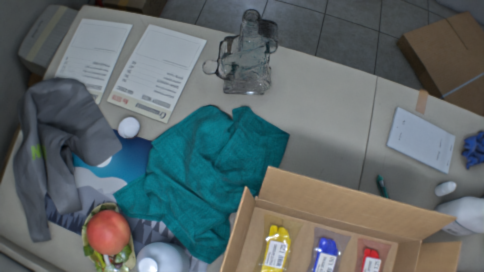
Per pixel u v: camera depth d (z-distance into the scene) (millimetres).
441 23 1806
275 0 1907
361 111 733
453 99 1652
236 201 630
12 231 620
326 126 719
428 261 512
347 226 597
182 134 687
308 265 630
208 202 640
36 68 1344
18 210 635
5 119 1372
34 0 1318
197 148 657
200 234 623
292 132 712
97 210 635
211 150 680
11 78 1341
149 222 645
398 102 744
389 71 1797
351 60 1804
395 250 642
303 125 718
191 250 631
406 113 729
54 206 643
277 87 741
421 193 683
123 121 687
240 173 655
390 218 507
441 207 637
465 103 1650
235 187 663
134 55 751
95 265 584
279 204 568
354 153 704
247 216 521
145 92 724
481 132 699
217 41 771
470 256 641
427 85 1744
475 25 1831
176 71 741
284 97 735
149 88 727
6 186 649
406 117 726
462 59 1737
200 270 622
